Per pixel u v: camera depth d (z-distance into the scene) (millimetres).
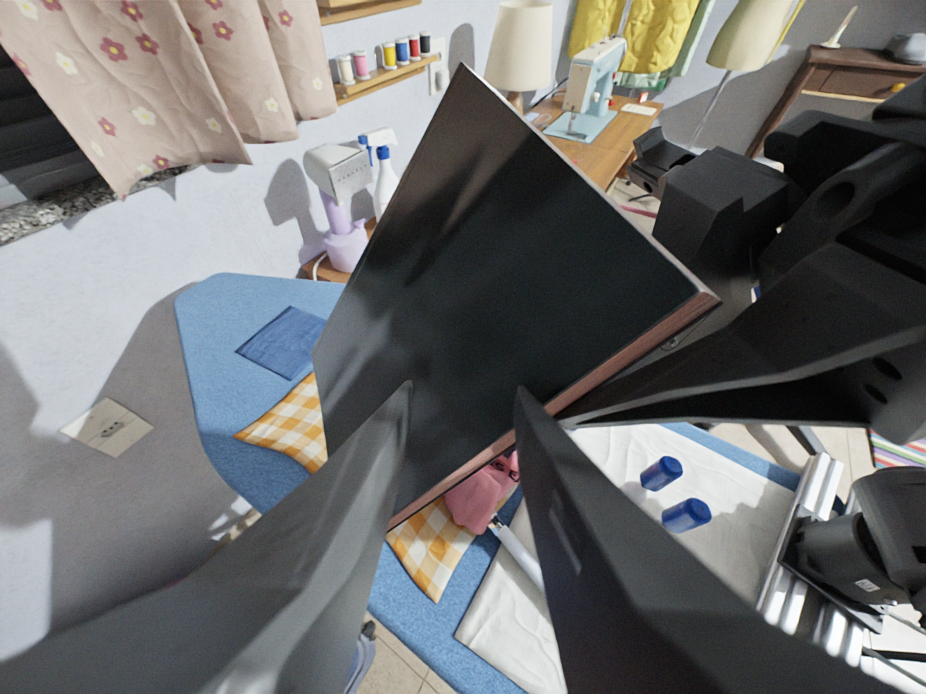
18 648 672
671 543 52
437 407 138
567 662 65
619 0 1439
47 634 708
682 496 368
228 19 427
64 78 380
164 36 379
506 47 905
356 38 730
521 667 284
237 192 655
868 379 82
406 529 348
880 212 84
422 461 143
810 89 1699
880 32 1661
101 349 577
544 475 72
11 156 476
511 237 115
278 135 529
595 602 54
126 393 638
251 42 447
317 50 548
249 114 503
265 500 368
